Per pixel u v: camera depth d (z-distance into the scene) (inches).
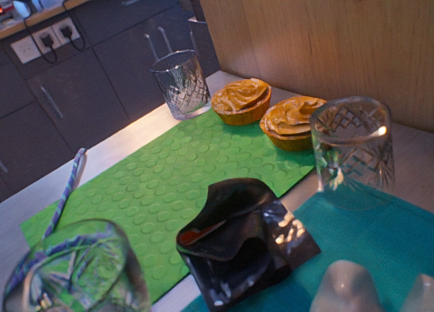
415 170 17.00
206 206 14.94
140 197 20.76
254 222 15.05
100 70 71.16
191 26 32.85
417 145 18.16
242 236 14.63
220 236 15.51
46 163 71.04
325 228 15.85
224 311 14.08
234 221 16.17
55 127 69.84
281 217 16.83
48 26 63.86
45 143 69.74
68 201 22.36
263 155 20.61
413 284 13.08
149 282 16.12
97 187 22.65
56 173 25.46
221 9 26.63
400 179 16.83
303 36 21.92
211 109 26.13
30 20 61.41
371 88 20.20
